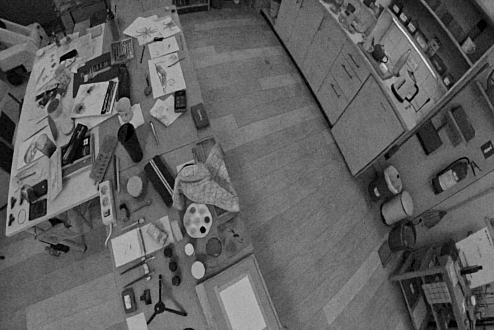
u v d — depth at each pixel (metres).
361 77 1.667
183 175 0.733
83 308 0.991
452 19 0.923
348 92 1.864
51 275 0.972
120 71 0.917
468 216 1.231
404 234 1.706
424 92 1.479
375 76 1.502
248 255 0.822
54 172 0.661
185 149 0.932
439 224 1.551
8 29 1.102
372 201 2.084
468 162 1.132
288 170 1.930
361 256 1.772
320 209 1.857
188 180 0.709
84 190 0.707
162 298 0.661
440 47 1.204
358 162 1.964
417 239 1.842
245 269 0.765
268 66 2.464
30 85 0.775
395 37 1.604
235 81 2.205
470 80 0.956
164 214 0.790
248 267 0.771
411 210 1.711
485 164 1.034
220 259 0.785
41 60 0.857
